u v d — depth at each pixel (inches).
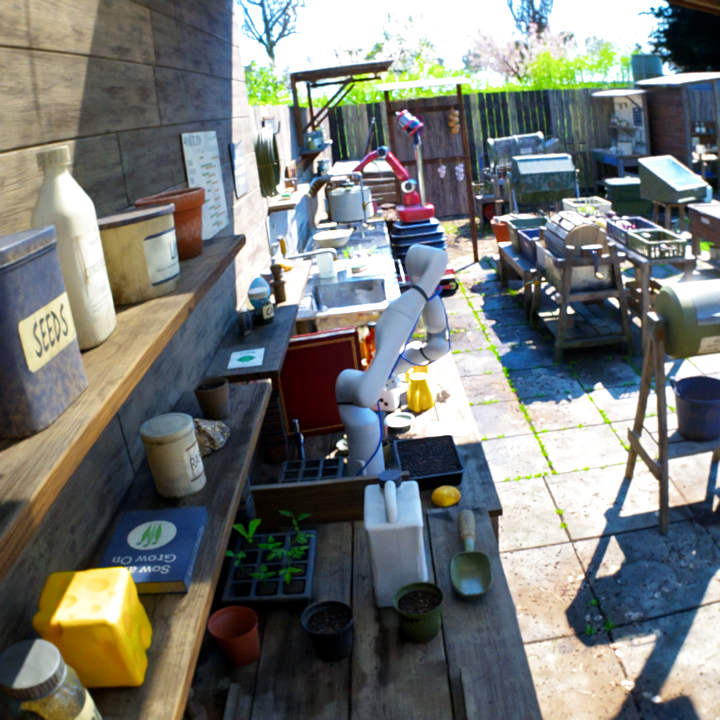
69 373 23.87
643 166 266.39
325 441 87.47
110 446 42.09
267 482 79.23
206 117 77.41
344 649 45.50
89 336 29.67
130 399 46.79
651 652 82.56
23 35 32.08
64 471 19.76
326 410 88.05
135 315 34.60
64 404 23.26
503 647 44.83
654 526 109.90
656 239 183.11
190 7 71.55
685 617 87.25
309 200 240.10
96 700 25.53
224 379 53.24
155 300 37.05
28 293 21.30
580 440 142.16
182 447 41.16
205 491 42.32
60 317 23.47
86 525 36.75
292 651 47.19
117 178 47.60
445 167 281.27
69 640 24.98
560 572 103.33
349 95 500.61
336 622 45.87
